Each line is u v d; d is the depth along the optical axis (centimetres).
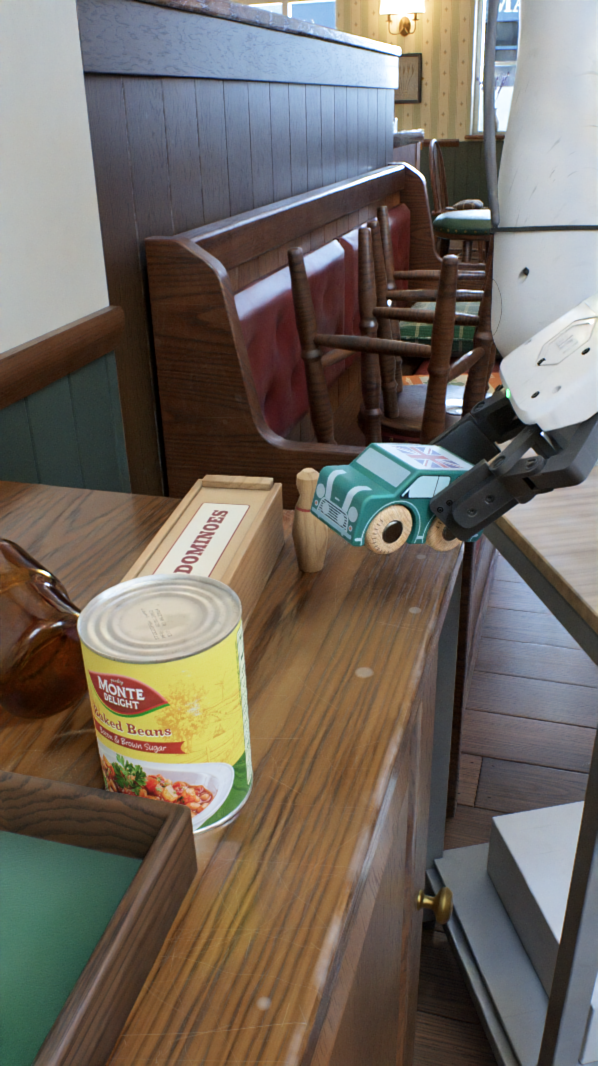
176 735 38.4
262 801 43.1
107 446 118.3
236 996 33.5
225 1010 32.9
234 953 35.2
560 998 78.8
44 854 39.1
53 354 99.8
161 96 124.1
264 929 36.3
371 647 55.1
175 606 40.9
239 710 40.7
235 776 41.6
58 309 103.3
